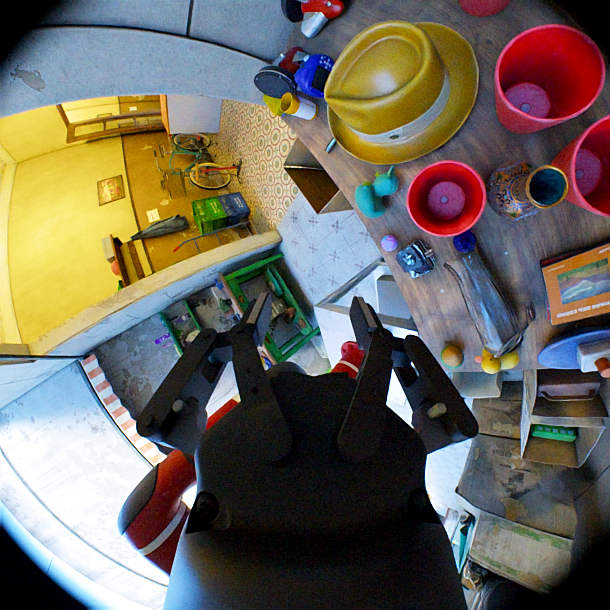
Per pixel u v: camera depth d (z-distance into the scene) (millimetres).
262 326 100
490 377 633
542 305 146
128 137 1399
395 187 239
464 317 274
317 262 1654
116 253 1161
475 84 81
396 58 86
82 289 956
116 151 1284
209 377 73
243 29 127
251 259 1940
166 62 118
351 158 294
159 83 150
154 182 1643
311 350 2384
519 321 185
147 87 141
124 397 986
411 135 192
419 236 283
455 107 123
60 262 805
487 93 83
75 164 879
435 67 77
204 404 61
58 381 587
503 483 269
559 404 186
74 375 720
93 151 1043
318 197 784
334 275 1568
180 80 171
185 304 1502
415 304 356
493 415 588
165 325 1334
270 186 1585
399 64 90
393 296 934
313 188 789
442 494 2049
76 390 690
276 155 1301
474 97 92
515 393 575
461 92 104
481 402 719
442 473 1687
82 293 950
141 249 1452
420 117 148
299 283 2084
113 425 757
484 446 487
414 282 335
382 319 492
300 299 2258
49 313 665
